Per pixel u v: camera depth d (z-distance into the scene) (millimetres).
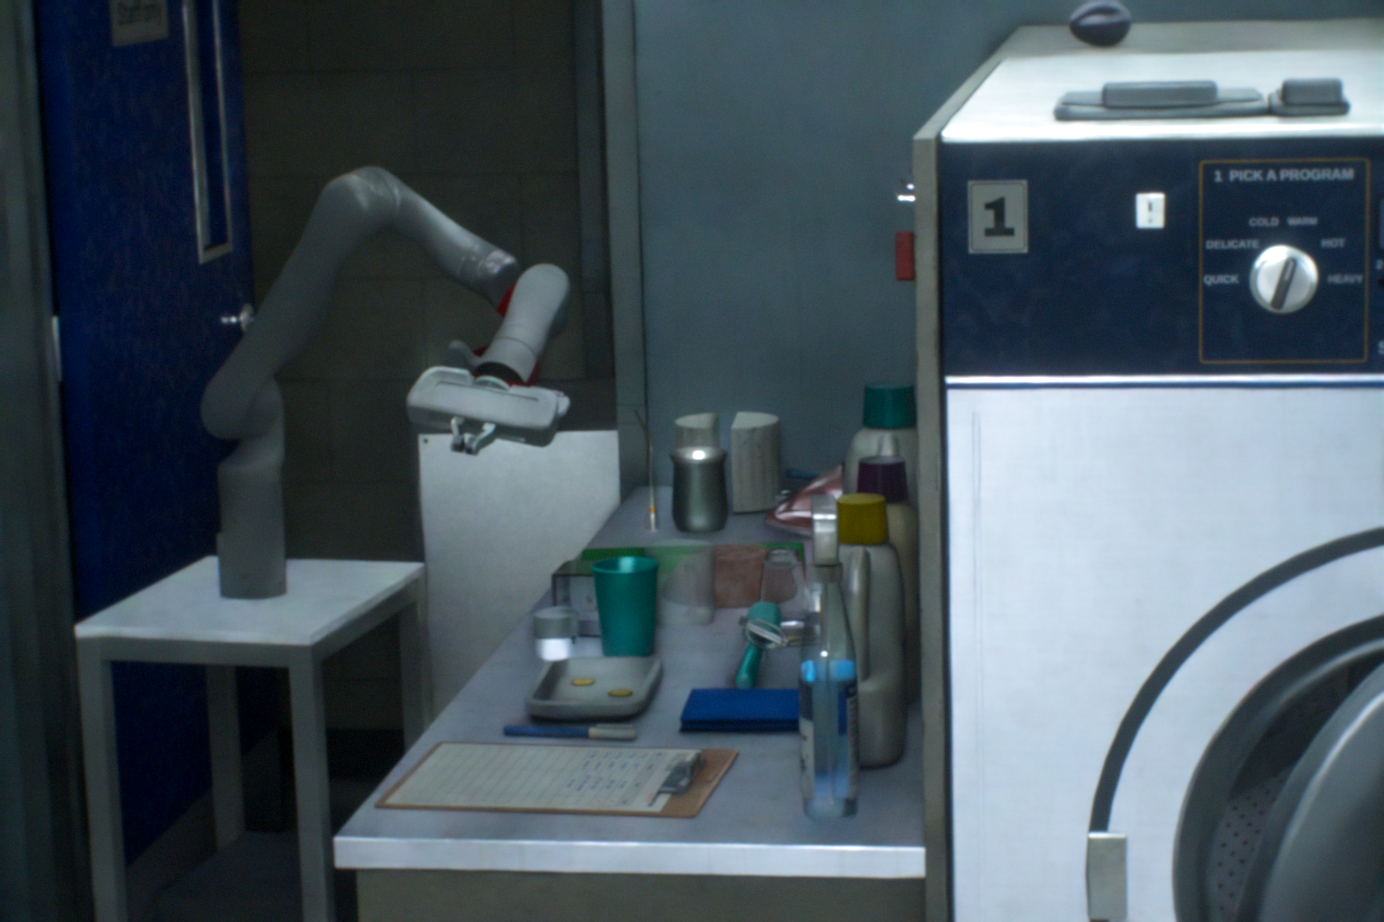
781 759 3168
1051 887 2806
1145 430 2712
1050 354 2712
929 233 2689
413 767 3168
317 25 6066
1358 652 2731
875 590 3151
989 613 2765
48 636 4879
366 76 6072
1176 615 2740
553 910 2939
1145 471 2719
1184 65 3424
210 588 4711
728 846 2897
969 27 4447
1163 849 2784
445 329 6148
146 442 5190
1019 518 2744
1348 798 2377
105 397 4992
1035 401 2722
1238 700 2747
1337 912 2384
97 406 4955
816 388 4583
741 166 4535
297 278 4404
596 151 6025
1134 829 2784
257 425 4587
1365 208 2648
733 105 4519
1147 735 2765
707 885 2911
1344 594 2715
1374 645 2729
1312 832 2375
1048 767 2785
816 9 4474
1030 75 3339
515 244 6093
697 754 3102
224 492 4609
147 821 5195
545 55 6011
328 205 4325
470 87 6045
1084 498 2732
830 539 2906
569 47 6002
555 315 4204
